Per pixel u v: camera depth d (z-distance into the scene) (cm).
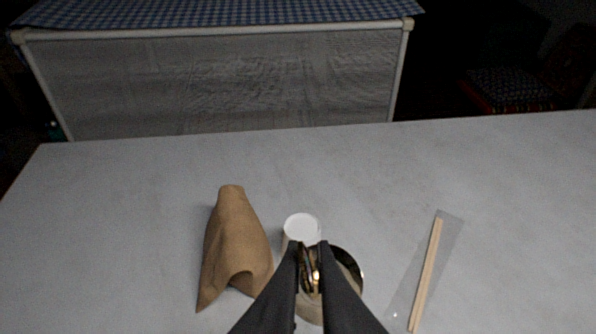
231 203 57.8
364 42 330.7
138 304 56.0
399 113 244.1
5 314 55.1
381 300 56.3
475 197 72.5
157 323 53.8
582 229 66.5
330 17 99.6
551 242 64.4
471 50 281.2
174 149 84.2
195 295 57.1
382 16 99.4
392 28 97.1
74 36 91.1
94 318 54.4
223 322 53.8
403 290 57.6
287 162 80.7
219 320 54.1
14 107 251.1
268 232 66.2
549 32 286.1
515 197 72.5
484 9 275.5
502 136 87.4
